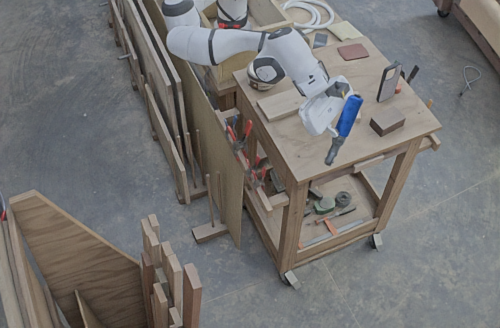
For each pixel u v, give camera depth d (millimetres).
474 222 2358
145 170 2556
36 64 3061
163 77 2098
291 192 1607
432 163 2583
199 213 2406
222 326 2065
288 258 1998
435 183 2506
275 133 1582
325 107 1379
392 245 2295
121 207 2422
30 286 1017
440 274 2193
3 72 3028
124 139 2678
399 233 2333
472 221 2362
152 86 2420
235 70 1894
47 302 1377
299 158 1523
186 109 2384
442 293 2133
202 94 2004
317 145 1553
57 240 1244
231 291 2165
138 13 2593
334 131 1398
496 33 2354
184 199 2412
